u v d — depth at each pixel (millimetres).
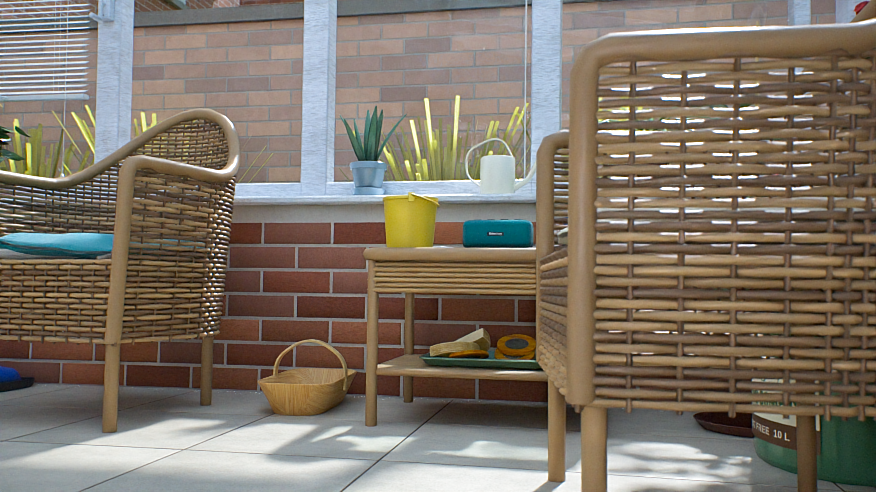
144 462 1408
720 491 1259
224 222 2002
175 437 1636
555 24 2335
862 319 840
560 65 2328
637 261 854
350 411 1991
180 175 1819
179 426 1762
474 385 2211
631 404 862
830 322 836
